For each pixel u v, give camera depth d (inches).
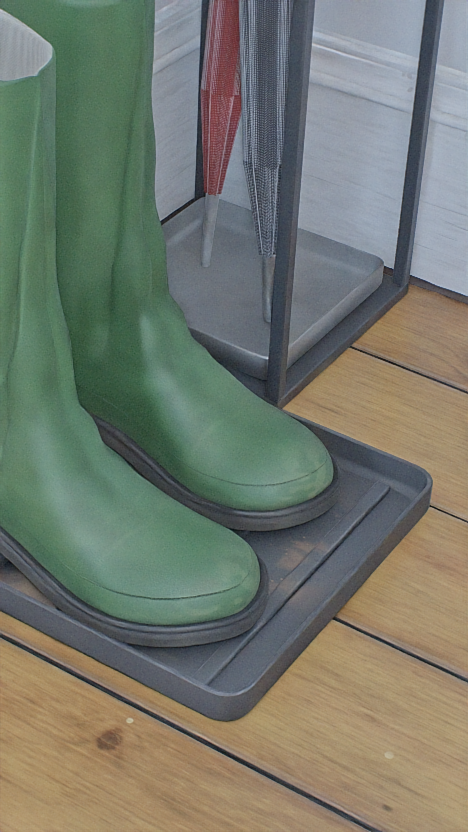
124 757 41.35
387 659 44.44
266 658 44.04
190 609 43.05
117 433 49.33
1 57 41.41
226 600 43.14
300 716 42.69
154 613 43.20
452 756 41.86
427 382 54.53
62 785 40.57
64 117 44.07
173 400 47.83
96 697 42.89
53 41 42.82
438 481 50.50
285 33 48.11
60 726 42.06
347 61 56.48
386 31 55.82
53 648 44.20
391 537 47.04
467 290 58.11
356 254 58.16
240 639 44.22
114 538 43.76
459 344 56.36
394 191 57.74
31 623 44.50
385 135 56.81
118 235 46.40
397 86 55.84
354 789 40.87
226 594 43.12
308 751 41.77
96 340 48.32
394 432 52.33
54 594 44.61
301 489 46.95
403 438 52.11
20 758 41.18
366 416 52.93
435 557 47.76
